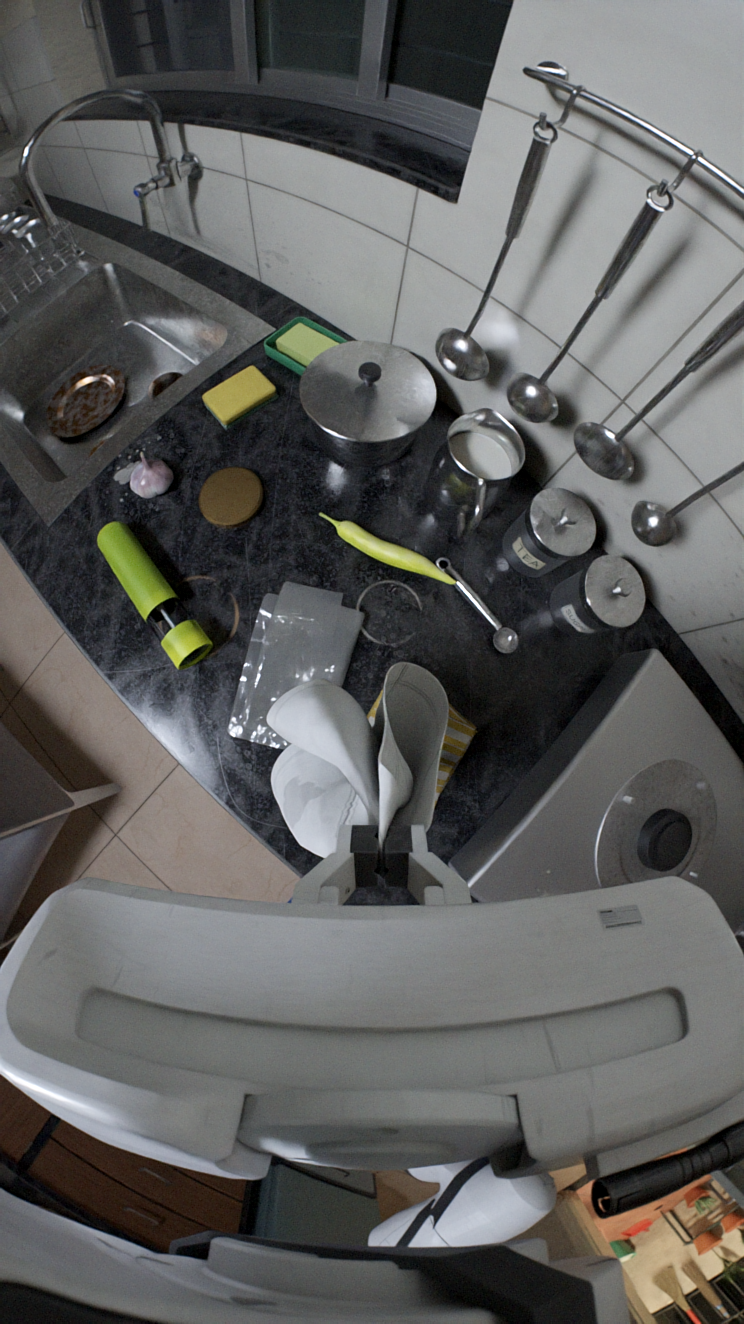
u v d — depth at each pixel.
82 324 0.679
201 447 0.566
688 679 0.587
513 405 0.390
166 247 0.603
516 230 0.238
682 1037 0.064
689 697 0.478
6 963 0.074
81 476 0.546
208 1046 0.072
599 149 0.161
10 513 0.536
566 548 0.478
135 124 0.311
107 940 0.093
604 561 0.481
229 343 0.582
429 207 0.313
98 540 0.503
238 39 0.177
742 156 0.090
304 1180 0.968
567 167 0.194
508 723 0.560
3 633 1.314
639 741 0.468
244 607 0.550
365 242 0.408
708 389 0.288
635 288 0.260
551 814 0.453
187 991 0.083
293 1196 0.859
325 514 0.568
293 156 0.317
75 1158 0.570
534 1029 0.076
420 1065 0.070
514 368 0.449
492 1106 0.054
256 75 0.259
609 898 0.107
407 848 0.147
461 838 0.542
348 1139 0.054
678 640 0.591
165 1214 0.552
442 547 0.575
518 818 0.464
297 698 0.346
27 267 0.579
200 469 0.562
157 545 0.549
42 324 0.601
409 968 0.093
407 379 0.498
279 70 0.249
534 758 0.558
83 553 0.540
